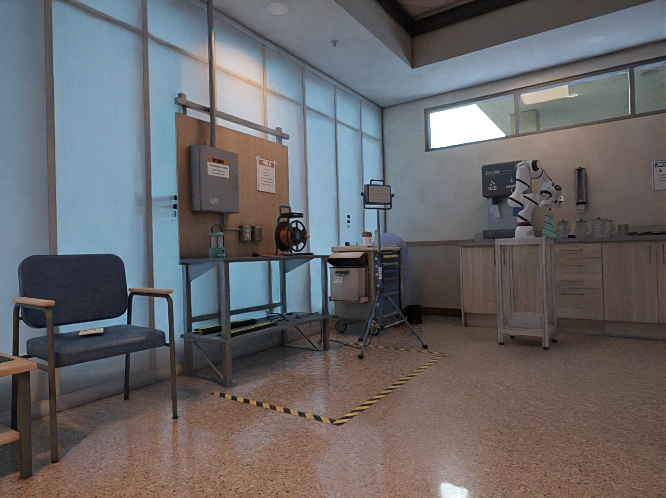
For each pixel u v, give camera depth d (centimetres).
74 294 221.7
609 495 139.6
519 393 239.8
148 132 282.0
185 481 155.7
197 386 269.3
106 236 256.9
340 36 380.7
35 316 204.8
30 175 224.0
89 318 225.3
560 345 353.2
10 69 217.9
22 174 221.0
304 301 419.3
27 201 222.6
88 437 196.6
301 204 419.6
